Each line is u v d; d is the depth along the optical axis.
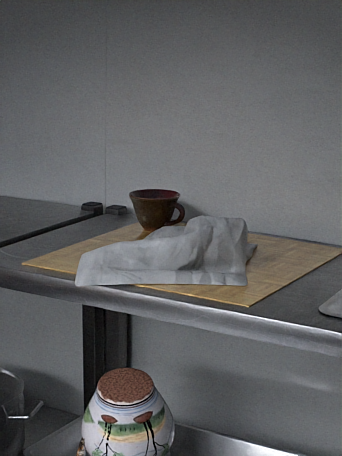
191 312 1.624
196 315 1.621
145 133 2.213
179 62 2.115
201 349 2.301
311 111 1.992
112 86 2.221
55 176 2.377
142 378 1.955
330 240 2.056
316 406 2.186
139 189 2.264
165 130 2.184
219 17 2.034
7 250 1.926
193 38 2.081
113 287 1.697
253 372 2.246
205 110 2.118
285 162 2.057
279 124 2.038
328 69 1.945
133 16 2.139
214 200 2.171
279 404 2.234
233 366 2.269
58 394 2.571
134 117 2.215
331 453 2.199
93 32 2.205
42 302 2.510
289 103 2.012
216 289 1.687
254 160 2.093
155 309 1.659
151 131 2.203
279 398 2.229
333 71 1.941
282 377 2.210
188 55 2.099
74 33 2.232
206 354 2.297
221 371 2.289
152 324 2.352
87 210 2.272
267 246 1.977
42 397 2.603
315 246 1.988
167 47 2.119
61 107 2.311
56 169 2.370
